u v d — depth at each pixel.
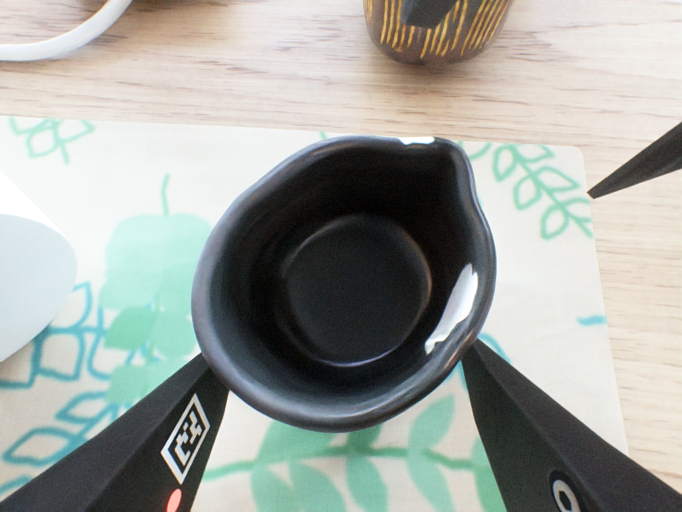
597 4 0.167
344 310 0.119
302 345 0.115
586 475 0.056
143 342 0.126
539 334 0.126
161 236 0.137
